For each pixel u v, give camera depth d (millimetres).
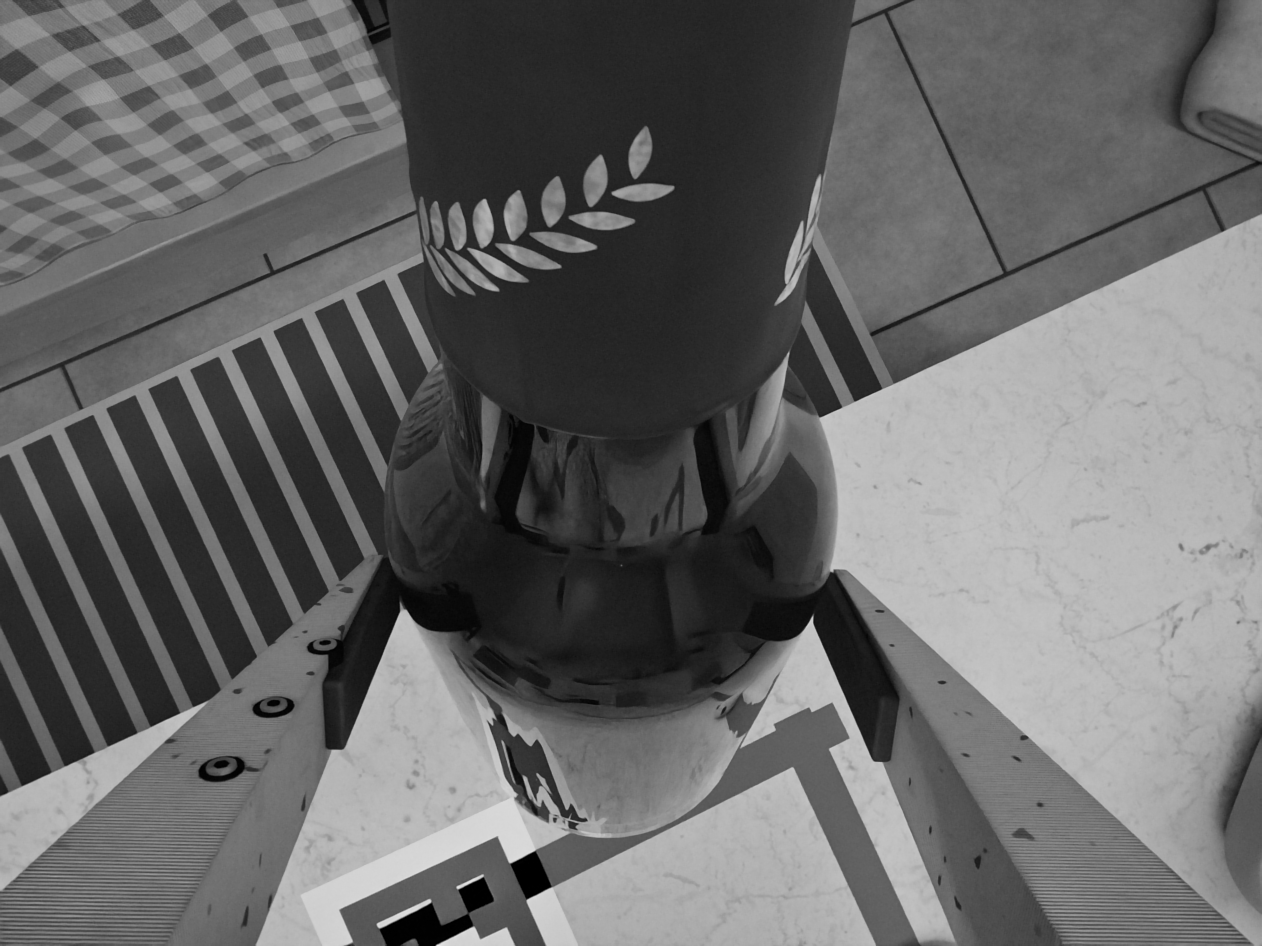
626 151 55
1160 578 434
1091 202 1170
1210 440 437
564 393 75
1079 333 437
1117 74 1177
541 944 420
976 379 435
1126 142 1174
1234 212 1175
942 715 99
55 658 1111
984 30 1175
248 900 82
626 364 71
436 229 68
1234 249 441
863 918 425
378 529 1127
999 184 1168
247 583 1120
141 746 419
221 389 1128
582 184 57
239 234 1007
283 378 1130
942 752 93
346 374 1132
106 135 611
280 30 585
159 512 1121
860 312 1158
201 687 1114
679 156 55
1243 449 437
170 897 70
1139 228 1171
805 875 425
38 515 1117
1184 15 1182
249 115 655
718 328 70
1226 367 438
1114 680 432
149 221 895
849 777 427
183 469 1123
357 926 418
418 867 420
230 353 1130
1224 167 1176
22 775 1105
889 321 1158
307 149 730
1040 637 431
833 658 126
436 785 422
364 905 419
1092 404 436
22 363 1129
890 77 1170
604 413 76
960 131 1169
